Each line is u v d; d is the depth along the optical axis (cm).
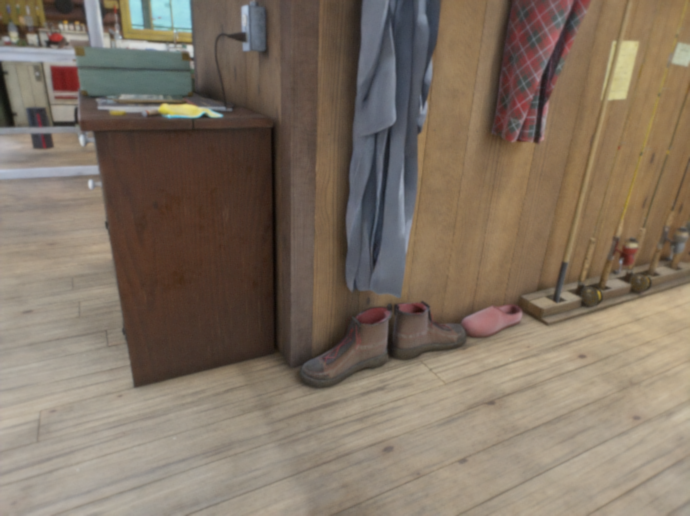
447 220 151.6
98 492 100.3
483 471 110.1
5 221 254.3
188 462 108.8
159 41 629.6
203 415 123.2
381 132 119.6
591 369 150.1
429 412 128.1
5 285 185.8
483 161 149.6
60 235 238.6
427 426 123.1
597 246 197.0
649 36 152.2
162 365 133.4
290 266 130.6
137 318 125.0
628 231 203.9
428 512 99.3
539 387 140.4
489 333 165.1
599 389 140.8
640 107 176.8
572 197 177.3
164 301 126.8
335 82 116.9
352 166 124.6
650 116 181.7
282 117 119.9
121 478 103.9
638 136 182.7
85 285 188.8
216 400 128.9
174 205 118.8
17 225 249.4
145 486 102.2
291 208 123.9
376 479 106.6
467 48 131.4
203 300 132.0
